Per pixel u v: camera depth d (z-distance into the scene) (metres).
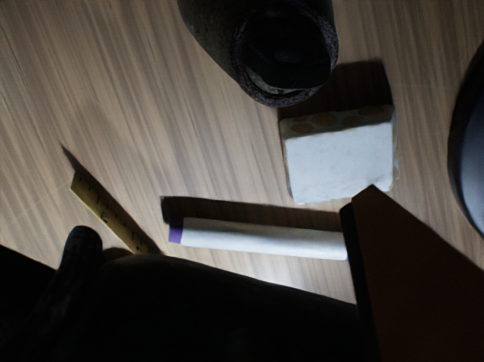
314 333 0.060
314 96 0.280
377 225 0.059
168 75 0.269
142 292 0.058
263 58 0.164
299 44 0.174
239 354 0.055
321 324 0.061
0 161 0.280
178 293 0.059
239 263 0.321
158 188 0.295
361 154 0.273
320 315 0.063
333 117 0.274
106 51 0.261
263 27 0.177
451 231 0.324
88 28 0.255
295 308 0.063
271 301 0.063
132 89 0.270
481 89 0.273
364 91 0.281
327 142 0.269
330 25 0.175
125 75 0.267
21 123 0.272
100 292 0.059
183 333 0.055
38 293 0.058
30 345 0.052
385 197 0.063
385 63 0.275
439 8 0.265
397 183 0.306
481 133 0.282
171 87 0.271
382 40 0.270
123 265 0.063
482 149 0.285
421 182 0.308
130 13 0.254
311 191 0.280
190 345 0.055
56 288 0.055
